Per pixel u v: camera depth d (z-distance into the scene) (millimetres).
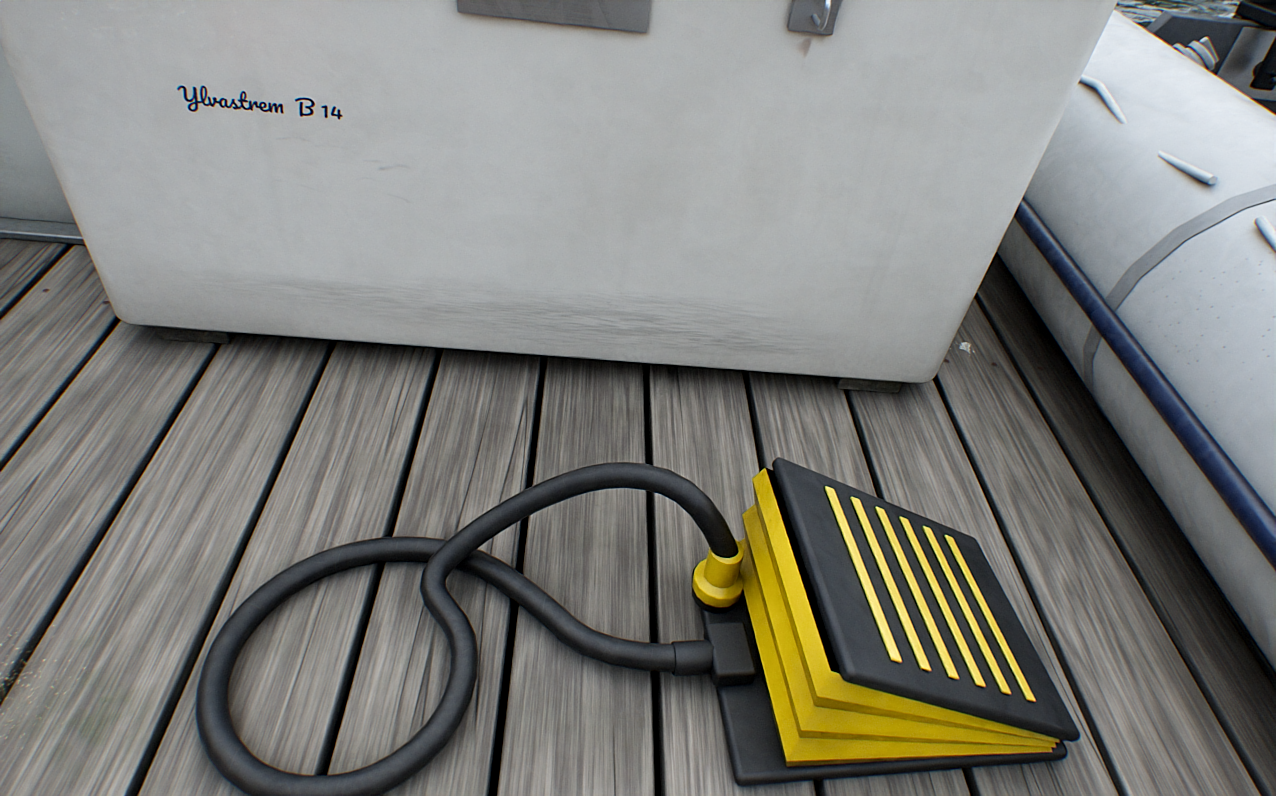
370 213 814
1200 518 737
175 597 691
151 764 590
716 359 947
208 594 697
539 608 698
